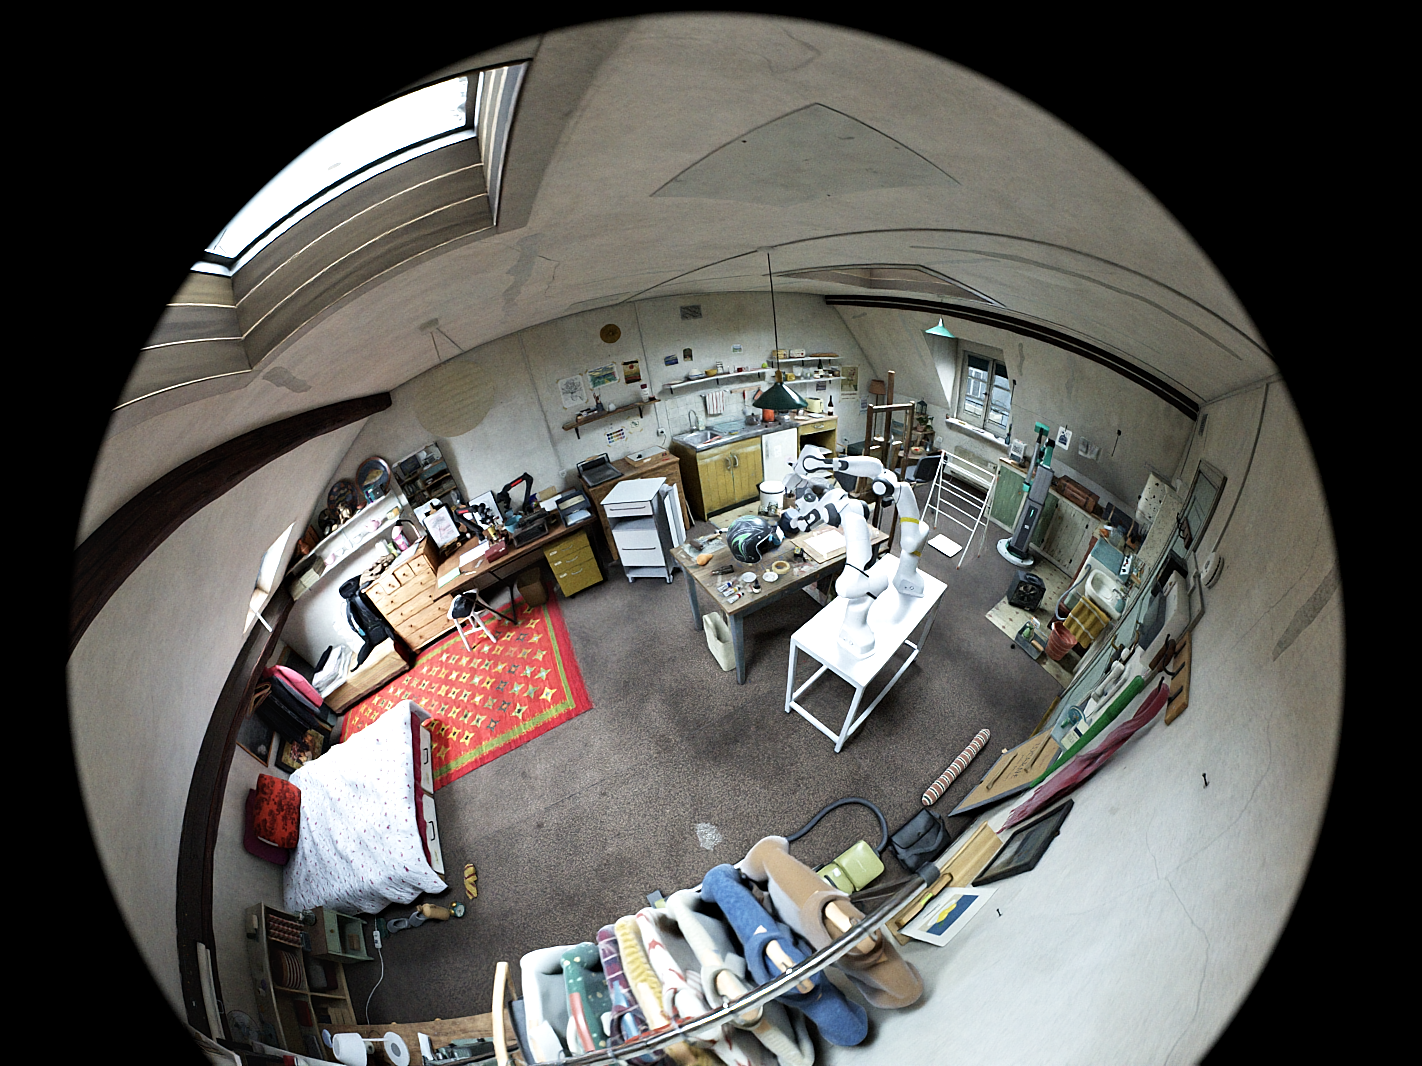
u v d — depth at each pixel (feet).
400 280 1.132
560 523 9.649
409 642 10.275
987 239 1.185
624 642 9.639
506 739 8.067
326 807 5.555
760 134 0.505
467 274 1.749
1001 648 7.838
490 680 9.396
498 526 9.953
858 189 1.035
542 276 2.841
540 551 12.437
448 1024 2.337
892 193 0.974
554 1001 1.404
